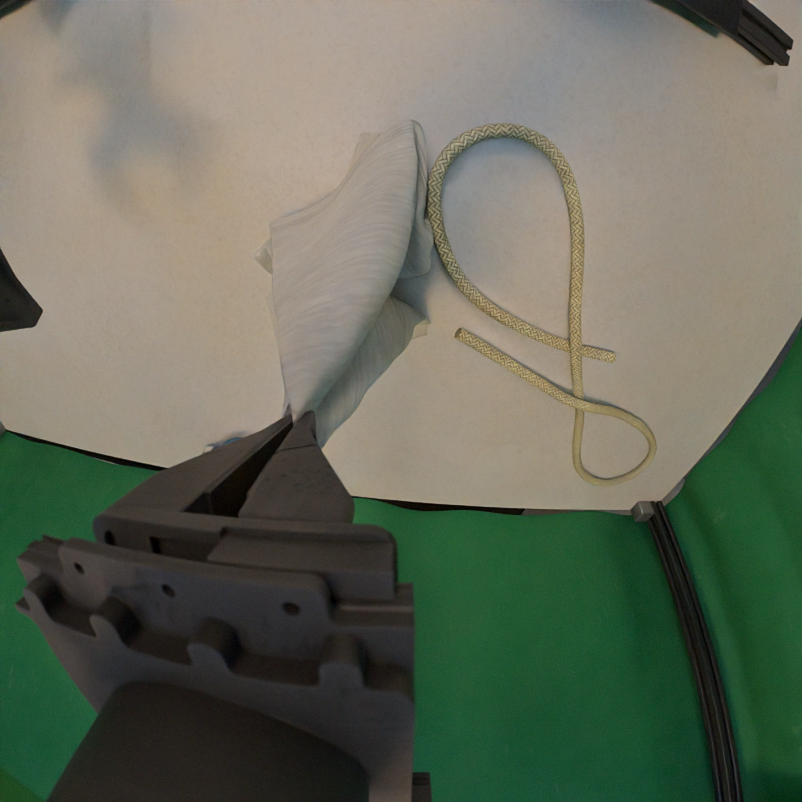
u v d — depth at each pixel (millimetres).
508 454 474
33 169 208
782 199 220
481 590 468
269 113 219
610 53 175
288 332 149
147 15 144
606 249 288
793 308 299
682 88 180
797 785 122
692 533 500
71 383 399
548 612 455
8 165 196
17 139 182
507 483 517
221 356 374
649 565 519
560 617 448
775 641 266
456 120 226
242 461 87
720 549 417
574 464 476
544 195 262
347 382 171
